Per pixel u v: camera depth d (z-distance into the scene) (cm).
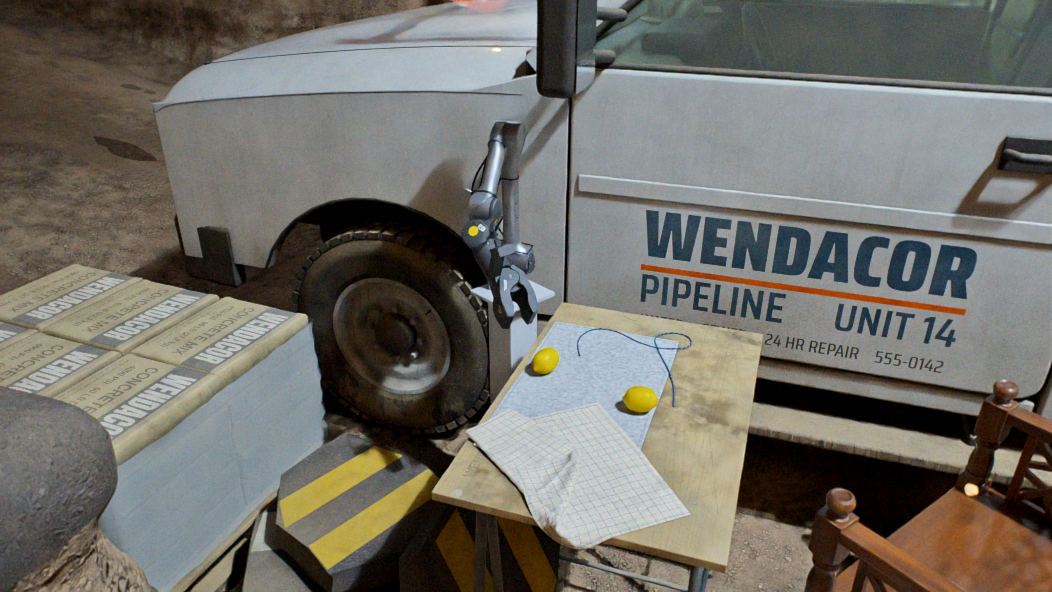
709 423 155.5
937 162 183.9
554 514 129.5
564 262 230.3
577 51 170.8
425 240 250.0
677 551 124.2
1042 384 198.3
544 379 169.4
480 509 134.6
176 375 208.9
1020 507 187.9
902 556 140.3
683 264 217.0
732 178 201.9
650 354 179.1
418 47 236.7
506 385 167.9
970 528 182.0
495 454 144.6
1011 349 196.9
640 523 129.8
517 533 196.4
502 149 186.8
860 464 269.2
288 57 250.9
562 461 143.2
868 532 145.7
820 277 205.4
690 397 163.9
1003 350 197.6
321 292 266.9
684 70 195.6
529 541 199.3
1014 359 197.7
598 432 151.9
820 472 265.3
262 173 253.5
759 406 230.8
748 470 266.1
